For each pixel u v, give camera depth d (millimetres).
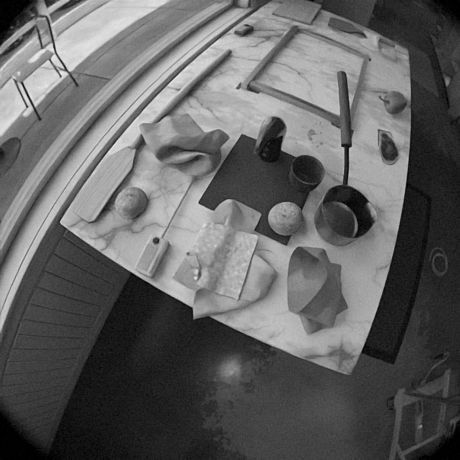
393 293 1375
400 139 723
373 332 1293
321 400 1167
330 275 476
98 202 583
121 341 1239
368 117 744
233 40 859
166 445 1037
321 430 1097
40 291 697
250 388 1190
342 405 1152
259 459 1028
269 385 1198
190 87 722
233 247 567
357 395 1171
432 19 3630
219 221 593
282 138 567
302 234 594
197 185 626
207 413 1129
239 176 634
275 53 822
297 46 867
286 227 562
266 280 530
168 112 691
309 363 1244
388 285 1392
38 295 691
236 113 711
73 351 1024
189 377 1198
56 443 928
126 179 625
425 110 2014
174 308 1322
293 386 1198
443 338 1275
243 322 523
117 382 1154
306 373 1224
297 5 1016
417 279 1413
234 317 526
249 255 553
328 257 578
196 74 771
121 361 1199
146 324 1283
